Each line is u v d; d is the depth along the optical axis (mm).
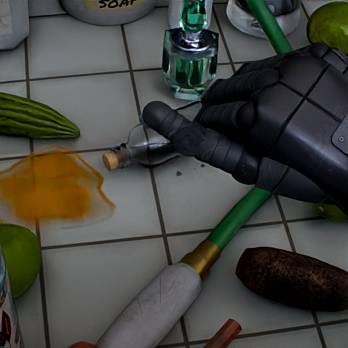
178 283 554
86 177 658
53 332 558
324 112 395
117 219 630
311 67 404
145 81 740
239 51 777
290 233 629
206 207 643
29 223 623
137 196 647
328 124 393
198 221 633
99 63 755
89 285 587
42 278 589
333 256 616
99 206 638
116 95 726
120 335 522
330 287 553
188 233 624
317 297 555
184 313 575
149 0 794
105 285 588
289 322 574
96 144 683
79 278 591
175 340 560
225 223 603
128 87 734
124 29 791
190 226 629
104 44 774
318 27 745
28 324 562
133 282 591
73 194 644
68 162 667
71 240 614
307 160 392
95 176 659
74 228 622
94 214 632
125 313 539
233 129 409
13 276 540
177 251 612
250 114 395
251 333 566
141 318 532
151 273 597
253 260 566
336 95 400
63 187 649
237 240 622
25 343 551
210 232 626
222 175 667
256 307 581
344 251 619
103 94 726
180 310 551
